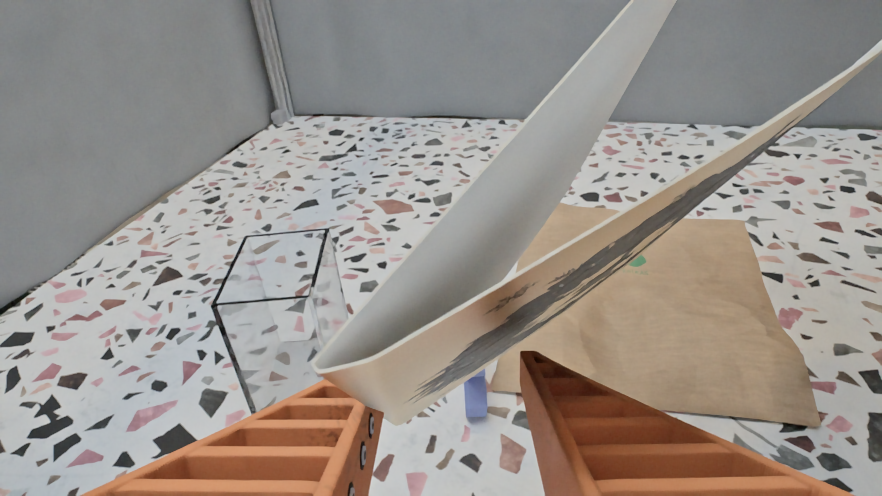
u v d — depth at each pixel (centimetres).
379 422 12.6
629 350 40.3
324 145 80.2
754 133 6.9
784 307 42.9
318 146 80.1
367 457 10.8
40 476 35.6
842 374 36.8
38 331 48.9
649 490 7.6
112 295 52.6
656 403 35.8
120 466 35.8
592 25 72.9
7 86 50.8
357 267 53.0
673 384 36.4
